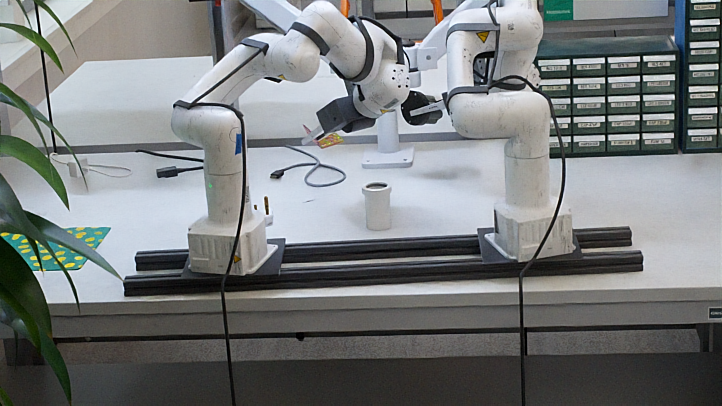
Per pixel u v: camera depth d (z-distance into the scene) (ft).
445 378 10.616
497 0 8.301
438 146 10.437
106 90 12.731
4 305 7.071
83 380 10.983
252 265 7.968
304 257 8.350
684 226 8.540
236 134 7.832
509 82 8.611
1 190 6.676
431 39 9.920
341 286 7.983
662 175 9.477
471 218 8.914
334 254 8.356
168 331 8.048
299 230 8.906
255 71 8.320
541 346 13.162
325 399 10.414
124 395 10.688
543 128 7.775
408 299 7.826
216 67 8.258
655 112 9.807
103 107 12.158
